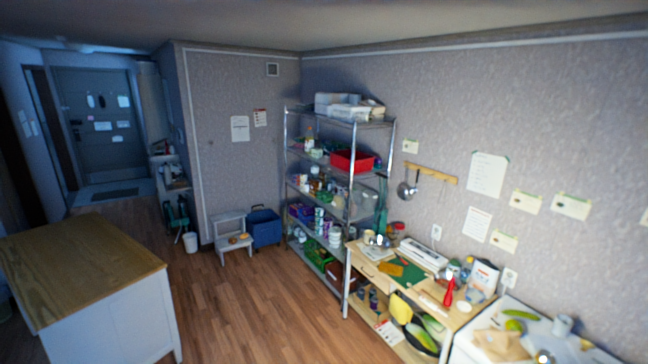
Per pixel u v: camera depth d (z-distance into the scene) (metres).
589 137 1.324
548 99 1.431
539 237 1.567
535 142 1.509
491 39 1.605
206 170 3.160
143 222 4.057
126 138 5.397
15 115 3.018
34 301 1.479
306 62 3.286
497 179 1.704
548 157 1.471
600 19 1.215
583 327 1.466
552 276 1.546
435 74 1.934
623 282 1.308
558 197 1.462
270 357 2.176
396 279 1.900
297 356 2.192
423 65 2.000
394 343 2.062
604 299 1.376
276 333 2.382
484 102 1.694
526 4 1.083
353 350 2.259
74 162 5.015
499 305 1.621
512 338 1.381
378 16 1.381
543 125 1.467
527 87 1.498
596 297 1.401
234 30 1.984
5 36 2.985
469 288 1.771
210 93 2.940
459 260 2.017
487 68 1.649
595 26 1.247
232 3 1.245
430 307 1.674
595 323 1.421
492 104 1.658
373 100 2.473
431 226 2.174
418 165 2.164
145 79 4.009
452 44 1.799
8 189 3.047
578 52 1.307
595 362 1.304
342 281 2.529
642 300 1.265
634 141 1.206
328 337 2.365
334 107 2.273
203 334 2.346
